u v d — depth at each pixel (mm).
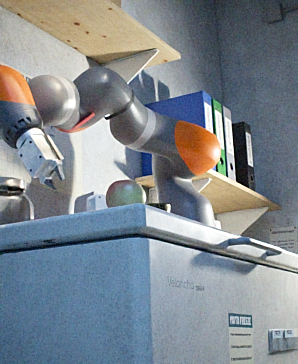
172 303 1212
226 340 1402
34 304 1244
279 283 1770
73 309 1194
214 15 3611
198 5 3423
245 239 1470
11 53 1981
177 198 2019
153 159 2123
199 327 1295
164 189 2064
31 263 1268
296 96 3282
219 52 3574
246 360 1484
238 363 1440
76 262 1212
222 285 1426
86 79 1794
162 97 2855
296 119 3258
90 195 1564
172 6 3117
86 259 1202
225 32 3579
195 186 2514
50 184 1411
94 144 2319
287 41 3368
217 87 3455
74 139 2212
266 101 3366
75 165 2193
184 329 1237
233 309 1460
